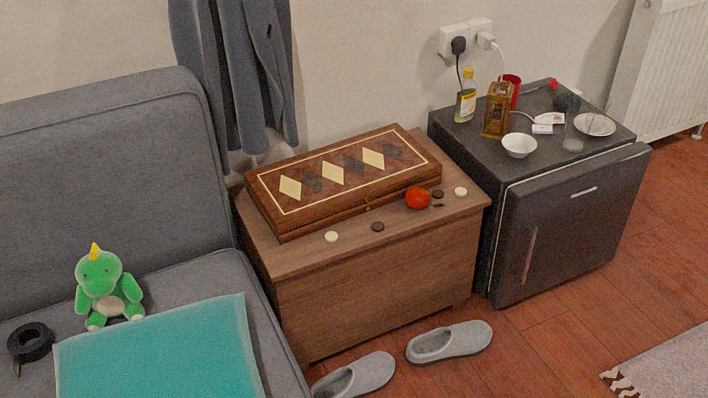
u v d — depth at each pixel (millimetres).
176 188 1402
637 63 2046
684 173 2371
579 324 1831
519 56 1953
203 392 1077
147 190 1368
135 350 1152
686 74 2176
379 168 1606
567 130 1745
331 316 1618
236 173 1735
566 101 1785
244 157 1715
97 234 1385
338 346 1716
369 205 1562
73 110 1221
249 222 1553
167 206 1420
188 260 1516
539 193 1561
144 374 1109
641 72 2060
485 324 1786
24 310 1415
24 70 1323
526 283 1807
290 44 1557
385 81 1775
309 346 1655
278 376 1244
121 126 1258
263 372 1249
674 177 2354
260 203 1535
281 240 1479
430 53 1786
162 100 1277
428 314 1875
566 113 1799
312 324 1603
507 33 1872
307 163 1631
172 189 1398
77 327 1343
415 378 1704
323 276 1507
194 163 1391
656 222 2163
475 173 1687
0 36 1263
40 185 1253
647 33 1972
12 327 1353
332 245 1482
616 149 1678
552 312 1868
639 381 1671
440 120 1801
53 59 1336
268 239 1503
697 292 1914
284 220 1460
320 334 1644
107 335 1186
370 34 1657
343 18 1591
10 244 1298
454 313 1875
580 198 1660
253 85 1457
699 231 2123
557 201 1619
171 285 1434
